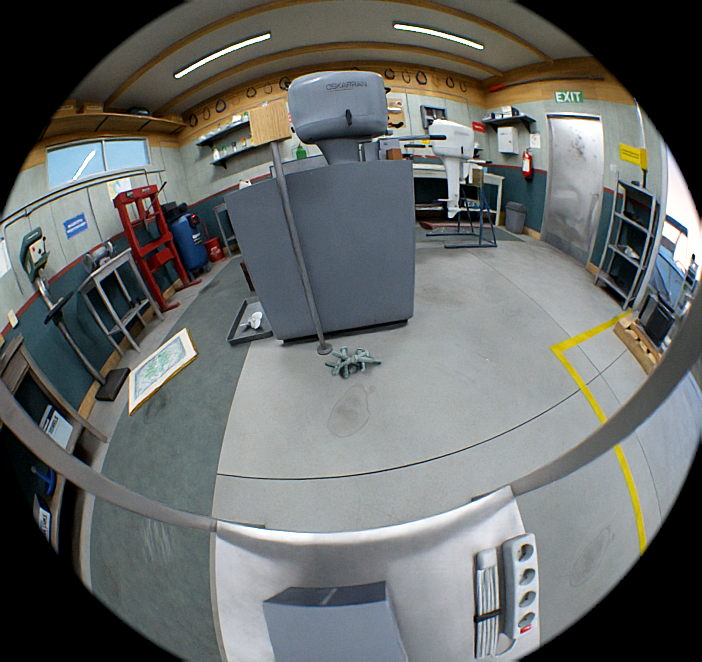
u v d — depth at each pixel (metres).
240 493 0.522
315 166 1.160
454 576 0.163
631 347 0.513
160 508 0.166
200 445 0.664
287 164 1.123
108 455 0.517
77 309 0.731
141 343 1.397
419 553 0.221
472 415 0.651
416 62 1.282
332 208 0.671
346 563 0.223
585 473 0.301
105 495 0.080
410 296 0.942
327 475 0.576
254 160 2.355
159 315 1.591
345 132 0.675
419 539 0.244
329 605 0.111
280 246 0.738
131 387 0.923
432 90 1.676
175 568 0.217
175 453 0.621
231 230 3.032
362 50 1.067
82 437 0.537
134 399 0.839
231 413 0.790
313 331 1.016
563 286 1.191
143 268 1.453
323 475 0.577
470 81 1.392
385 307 0.969
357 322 1.008
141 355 1.240
